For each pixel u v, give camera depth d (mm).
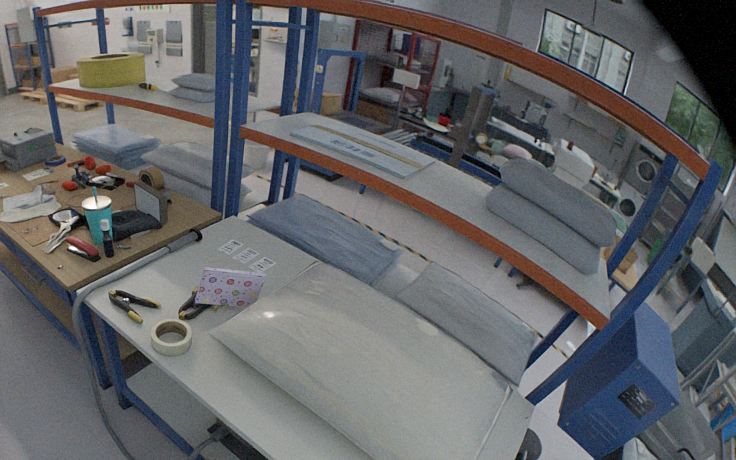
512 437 791
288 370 862
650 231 3068
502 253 772
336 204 3030
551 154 2926
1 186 1811
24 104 5847
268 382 968
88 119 4785
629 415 523
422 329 839
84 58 1703
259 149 3266
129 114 4847
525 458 985
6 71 6273
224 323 983
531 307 2181
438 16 511
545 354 1884
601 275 680
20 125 4881
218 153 1371
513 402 863
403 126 3570
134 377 1724
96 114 4942
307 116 1322
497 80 2060
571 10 1904
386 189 958
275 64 3286
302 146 1084
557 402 1635
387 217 2914
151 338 1027
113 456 1658
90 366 1447
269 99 3671
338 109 3154
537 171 675
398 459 708
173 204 1588
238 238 1378
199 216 1518
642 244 3146
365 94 3860
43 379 1942
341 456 821
